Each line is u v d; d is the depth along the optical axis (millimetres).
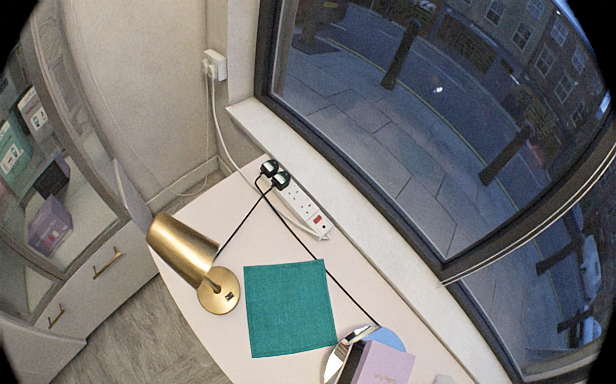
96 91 407
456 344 481
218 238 550
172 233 188
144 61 507
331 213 632
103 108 477
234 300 468
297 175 677
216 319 448
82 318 475
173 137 883
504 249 320
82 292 442
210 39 622
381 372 349
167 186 1055
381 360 363
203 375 743
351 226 624
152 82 600
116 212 465
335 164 718
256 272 527
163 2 384
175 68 641
